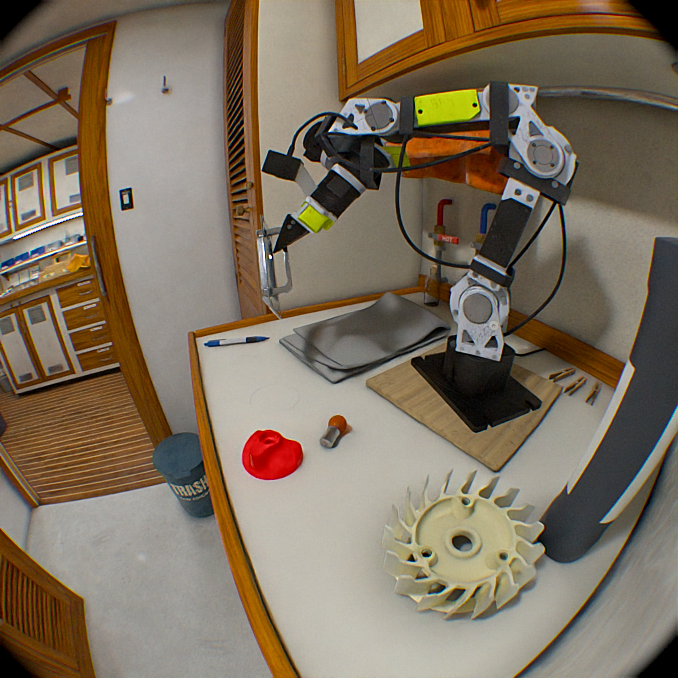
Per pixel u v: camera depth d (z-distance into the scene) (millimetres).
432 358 490
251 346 595
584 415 358
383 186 708
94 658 417
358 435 373
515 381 417
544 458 304
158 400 1125
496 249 318
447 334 616
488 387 389
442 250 764
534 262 528
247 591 186
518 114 230
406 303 648
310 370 512
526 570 160
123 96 634
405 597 190
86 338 1980
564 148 225
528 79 308
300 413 414
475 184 443
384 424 389
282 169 364
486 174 423
